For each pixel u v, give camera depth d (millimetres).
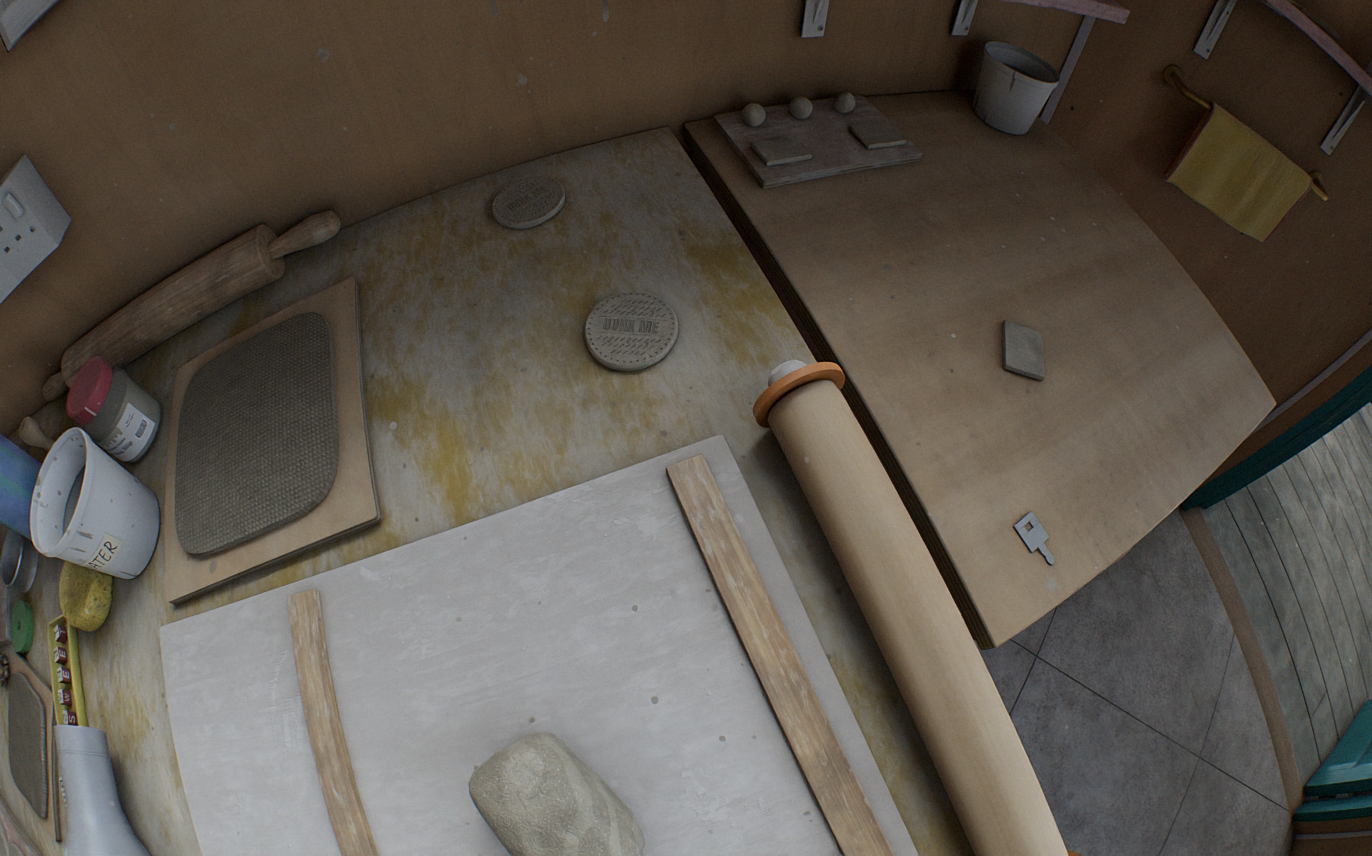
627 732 240
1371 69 235
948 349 368
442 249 400
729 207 452
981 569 295
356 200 403
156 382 334
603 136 467
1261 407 361
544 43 365
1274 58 359
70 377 289
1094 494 318
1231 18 363
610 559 282
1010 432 339
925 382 354
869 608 253
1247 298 658
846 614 283
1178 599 990
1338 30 253
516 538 284
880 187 449
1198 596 990
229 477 285
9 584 196
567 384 344
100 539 211
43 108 145
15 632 189
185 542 260
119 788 172
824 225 421
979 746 207
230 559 265
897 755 246
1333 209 438
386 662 246
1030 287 403
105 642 224
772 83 481
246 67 254
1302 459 1180
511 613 265
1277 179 440
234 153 301
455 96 371
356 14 273
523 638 260
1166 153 574
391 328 363
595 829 186
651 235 408
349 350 342
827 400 289
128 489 246
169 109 236
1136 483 322
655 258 397
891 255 409
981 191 459
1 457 173
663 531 290
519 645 258
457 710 239
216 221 335
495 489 309
